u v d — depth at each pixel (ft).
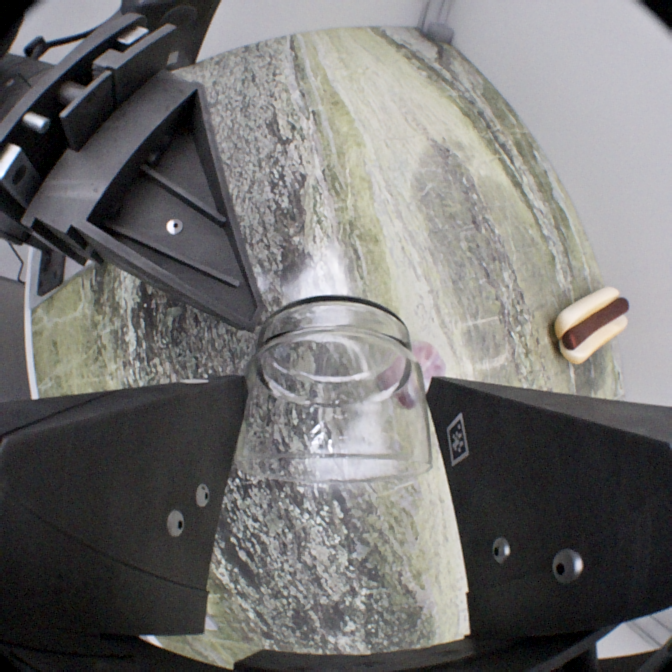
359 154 0.952
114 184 0.192
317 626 0.841
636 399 0.815
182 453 0.177
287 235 0.932
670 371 0.594
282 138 0.959
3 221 0.471
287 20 0.896
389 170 0.948
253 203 0.940
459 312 0.917
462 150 0.957
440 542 0.869
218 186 0.275
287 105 0.972
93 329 0.915
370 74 0.988
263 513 0.878
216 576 0.857
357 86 0.980
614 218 0.731
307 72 0.989
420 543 0.869
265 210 0.938
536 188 0.950
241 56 1.008
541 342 0.911
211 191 0.299
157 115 0.188
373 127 0.962
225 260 0.326
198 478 0.197
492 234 0.934
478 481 0.195
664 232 0.490
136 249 0.261
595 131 0.595
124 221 0.247
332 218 0.935
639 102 0.297
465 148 0.958
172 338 0.912
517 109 0.955
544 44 0.497
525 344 0.911
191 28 0.212
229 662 0.809
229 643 0.824
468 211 0.939
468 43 0.902
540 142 0.948
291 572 0.862
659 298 0.609
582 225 0.942
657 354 0.665
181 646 0.811
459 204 0.940
